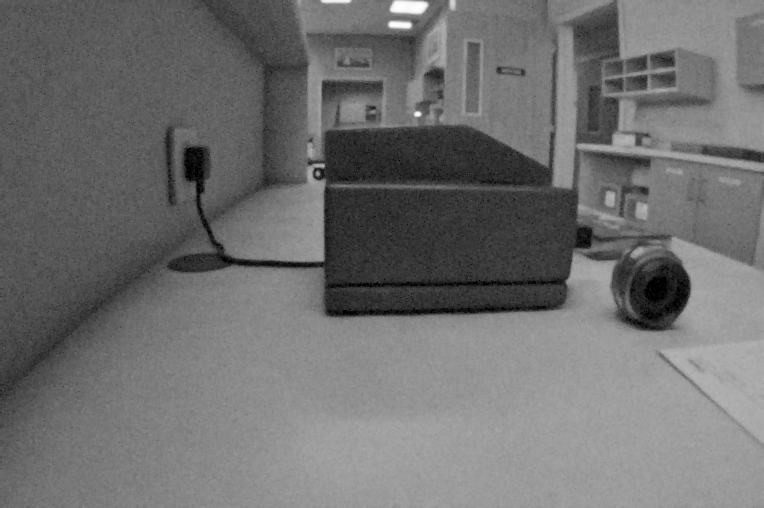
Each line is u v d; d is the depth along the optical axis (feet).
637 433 0.564
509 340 0.900
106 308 0.990
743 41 5.418
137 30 1.117
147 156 1.314
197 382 0.706
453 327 0.965
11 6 0.539
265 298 1.115
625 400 0.655
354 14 29.978
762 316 0.960
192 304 1.053
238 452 0.542
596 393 0.685
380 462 0.539
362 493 0.482
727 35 6.021
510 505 0.455
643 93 7.671
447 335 0.925
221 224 2.057
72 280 0.868
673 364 0.748
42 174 0.732
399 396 0.696
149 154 1.329
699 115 7.172
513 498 0.467
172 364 0.758
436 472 0.520
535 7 13.170
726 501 0.391
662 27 7.836
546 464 0.523
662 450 0.515
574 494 0.461
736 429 0.525
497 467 0.524
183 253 1.525
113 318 0.936
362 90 46.987
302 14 29.716
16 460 0.429
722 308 1.039
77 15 0.769
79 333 0.840
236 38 2.498
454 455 0.552
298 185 3.792
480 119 13.116
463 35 12.475
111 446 0.511
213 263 1.401
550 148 13.960
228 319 0.975
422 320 1.002
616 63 8.707
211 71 2.013
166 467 0.492
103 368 0.713
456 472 0.519
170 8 1.356
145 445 0.528
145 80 1.237
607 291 1.203
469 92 13.718
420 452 0.559
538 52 12.683
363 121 46.793
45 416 0.540
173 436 0.557
